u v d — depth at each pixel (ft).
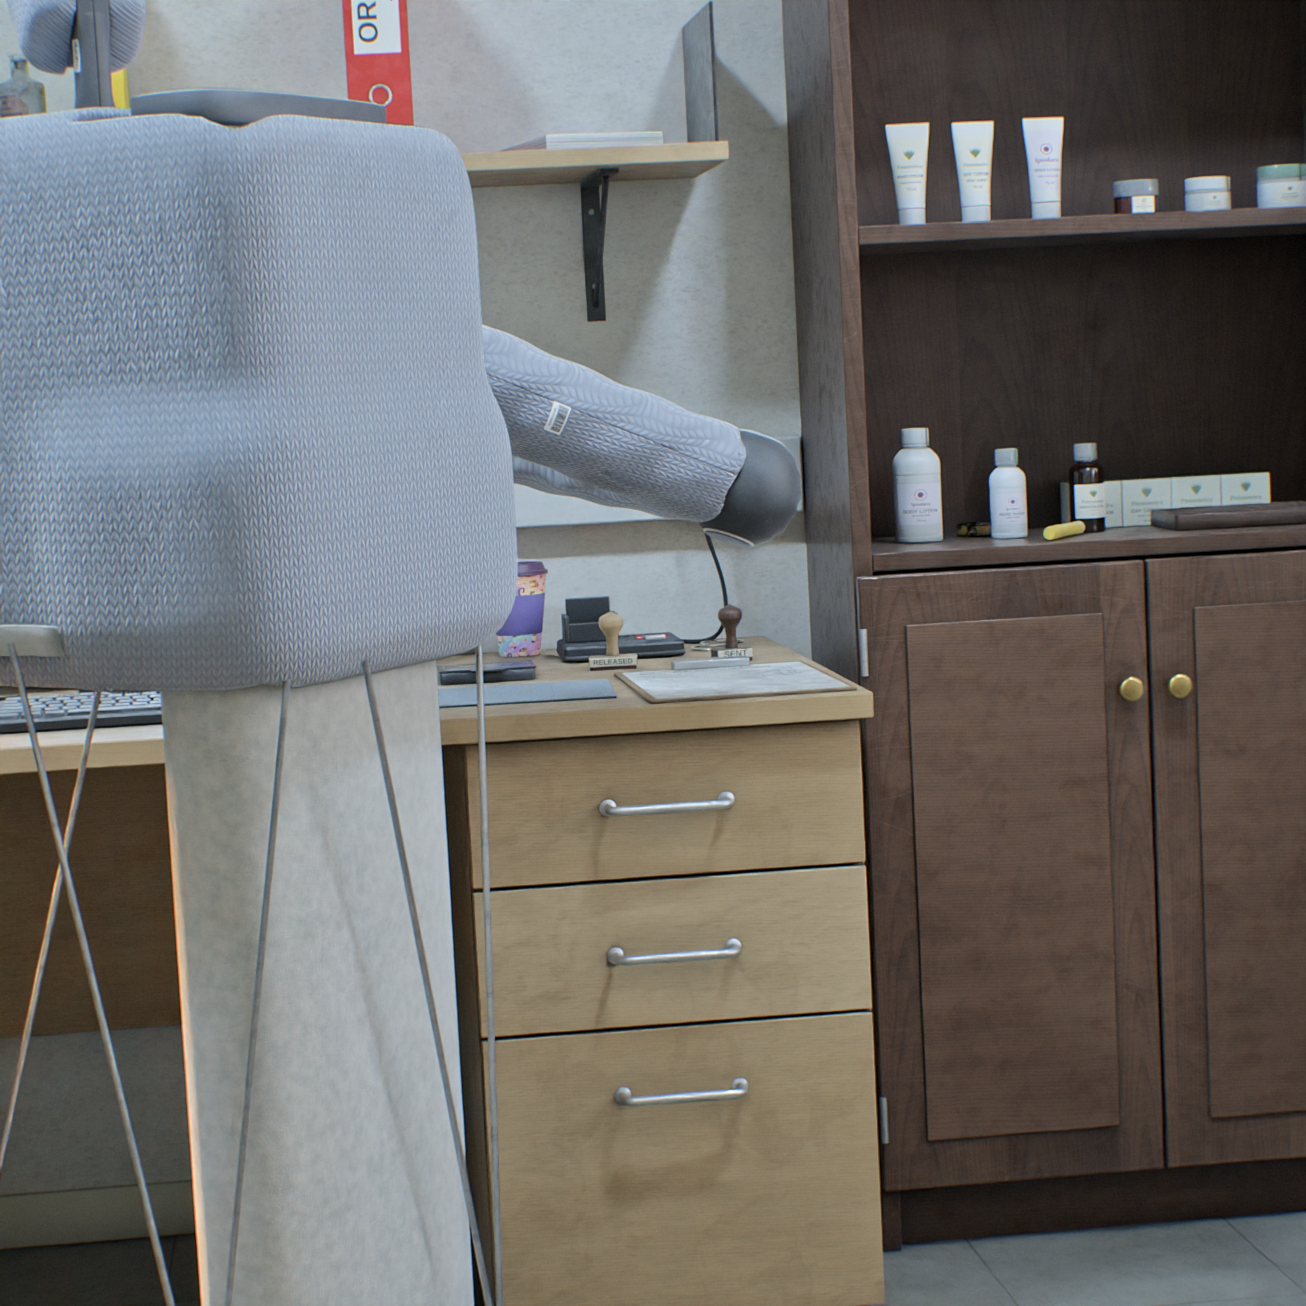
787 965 10.408
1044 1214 12.035
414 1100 8.588
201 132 7.710
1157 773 11.742
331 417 7.886
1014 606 11.612
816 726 10.338
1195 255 12.703
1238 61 12.644
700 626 12.692
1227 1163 12.103
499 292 12.460
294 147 7.828
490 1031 8.872
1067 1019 11.784
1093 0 12.549
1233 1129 11.919
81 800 12.091
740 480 9.803
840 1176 10.503
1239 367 12.772
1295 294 12.769
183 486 7.695
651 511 10.171
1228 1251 11.655
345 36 11.317
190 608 7.727
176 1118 12.640
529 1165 10.372
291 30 12.261
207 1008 8.117
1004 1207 12.014
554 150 11.454
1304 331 12.789
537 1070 10.343
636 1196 10.426
